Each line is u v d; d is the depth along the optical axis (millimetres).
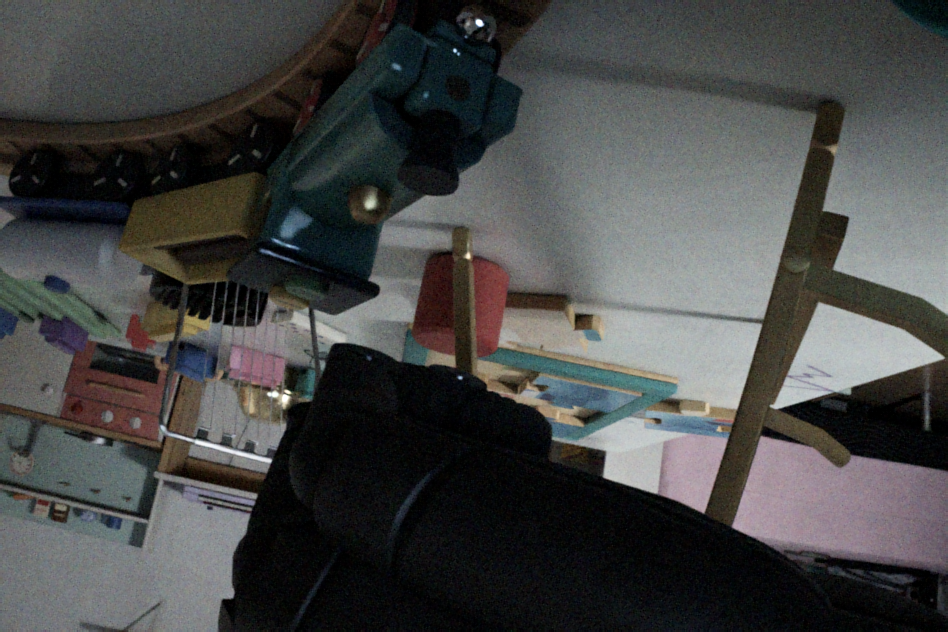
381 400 93
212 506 2469
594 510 67
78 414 2333
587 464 2449
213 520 2628
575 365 450
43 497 2405
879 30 153
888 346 338
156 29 202
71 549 2506
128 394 2340
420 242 323
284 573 77
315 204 180
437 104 140
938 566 2039
